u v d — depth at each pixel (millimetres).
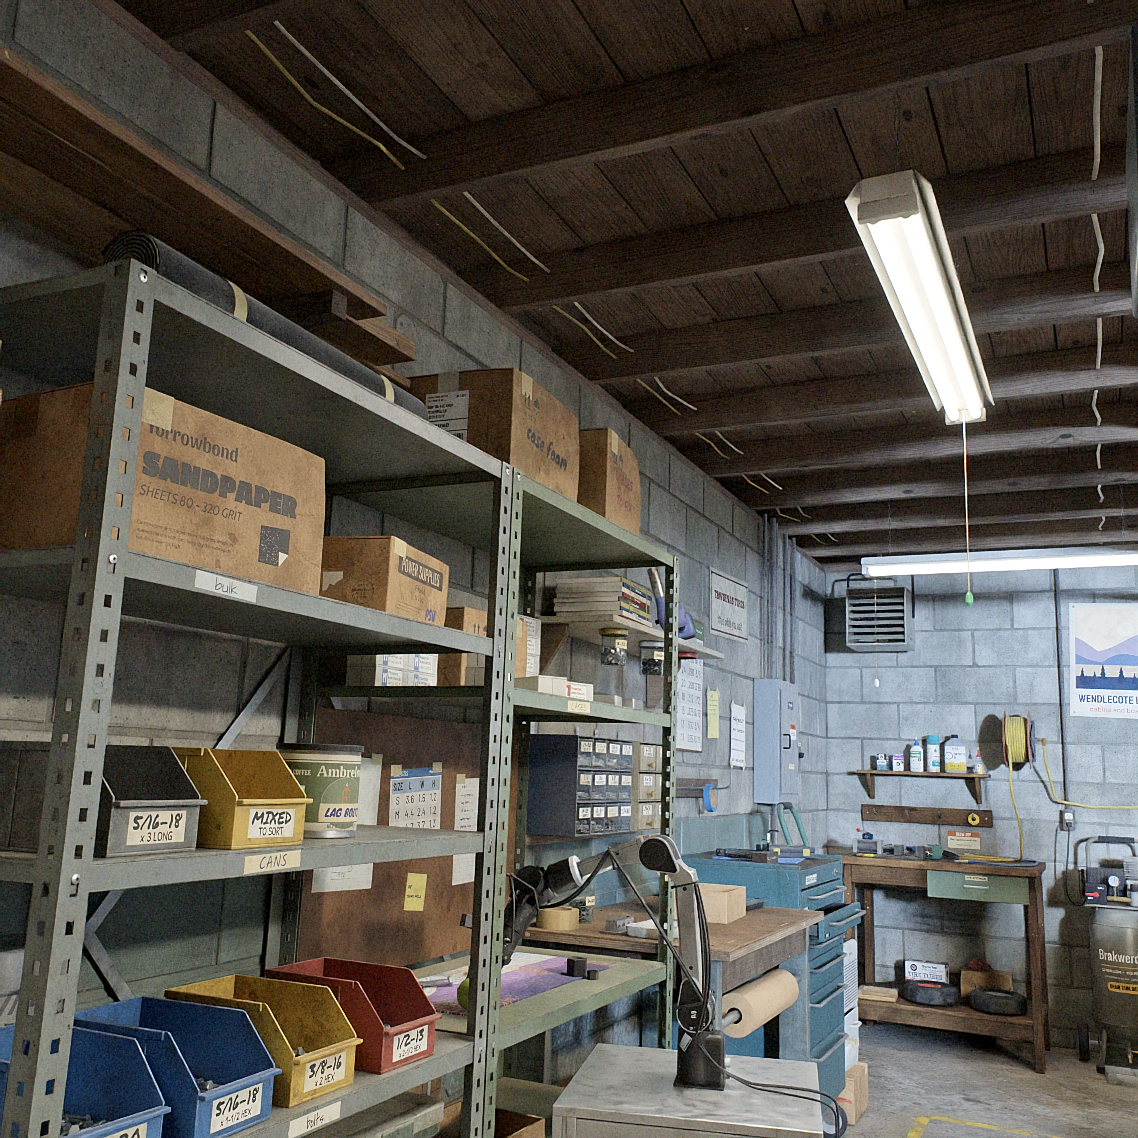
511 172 2361
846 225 2659
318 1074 1532
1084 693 5857
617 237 2922
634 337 3553
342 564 1770
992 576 6161
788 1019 3480
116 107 1864
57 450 1362
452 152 2436
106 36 1853
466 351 2875
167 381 1666
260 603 1437
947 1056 5338
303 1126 1469
